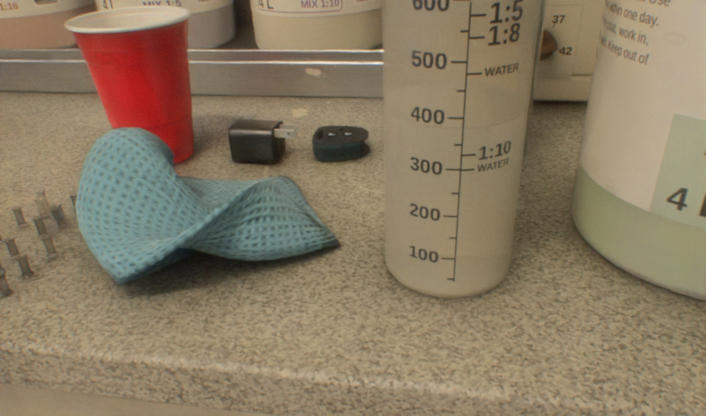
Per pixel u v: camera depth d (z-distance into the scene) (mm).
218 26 663
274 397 272
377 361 268
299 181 441
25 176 468
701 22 244
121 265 306
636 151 289
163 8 475
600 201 325
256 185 328
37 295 323
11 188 449
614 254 321
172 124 457
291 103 609
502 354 269
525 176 434
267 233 329
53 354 285
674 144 270
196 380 276
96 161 336
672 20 254
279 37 611
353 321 294
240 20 790
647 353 266
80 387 294
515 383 253
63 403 336
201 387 278
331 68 603
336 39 603
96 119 586
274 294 316
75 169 477
